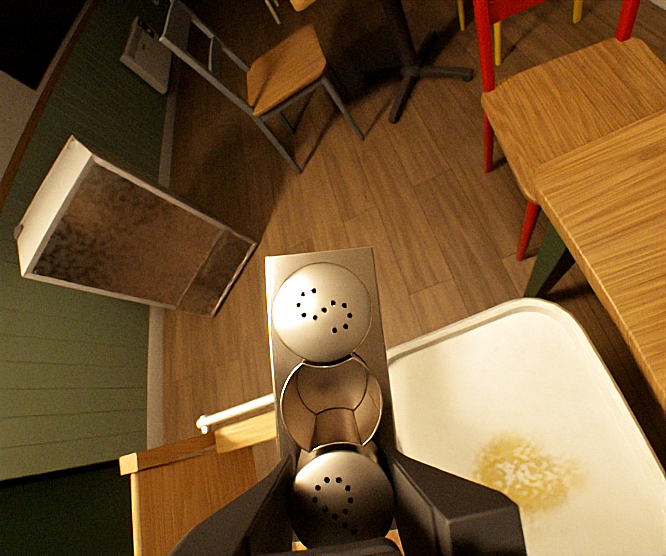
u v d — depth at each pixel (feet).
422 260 3.837
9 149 4.409
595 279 0.984
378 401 0.414
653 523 0.724
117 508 4.285
